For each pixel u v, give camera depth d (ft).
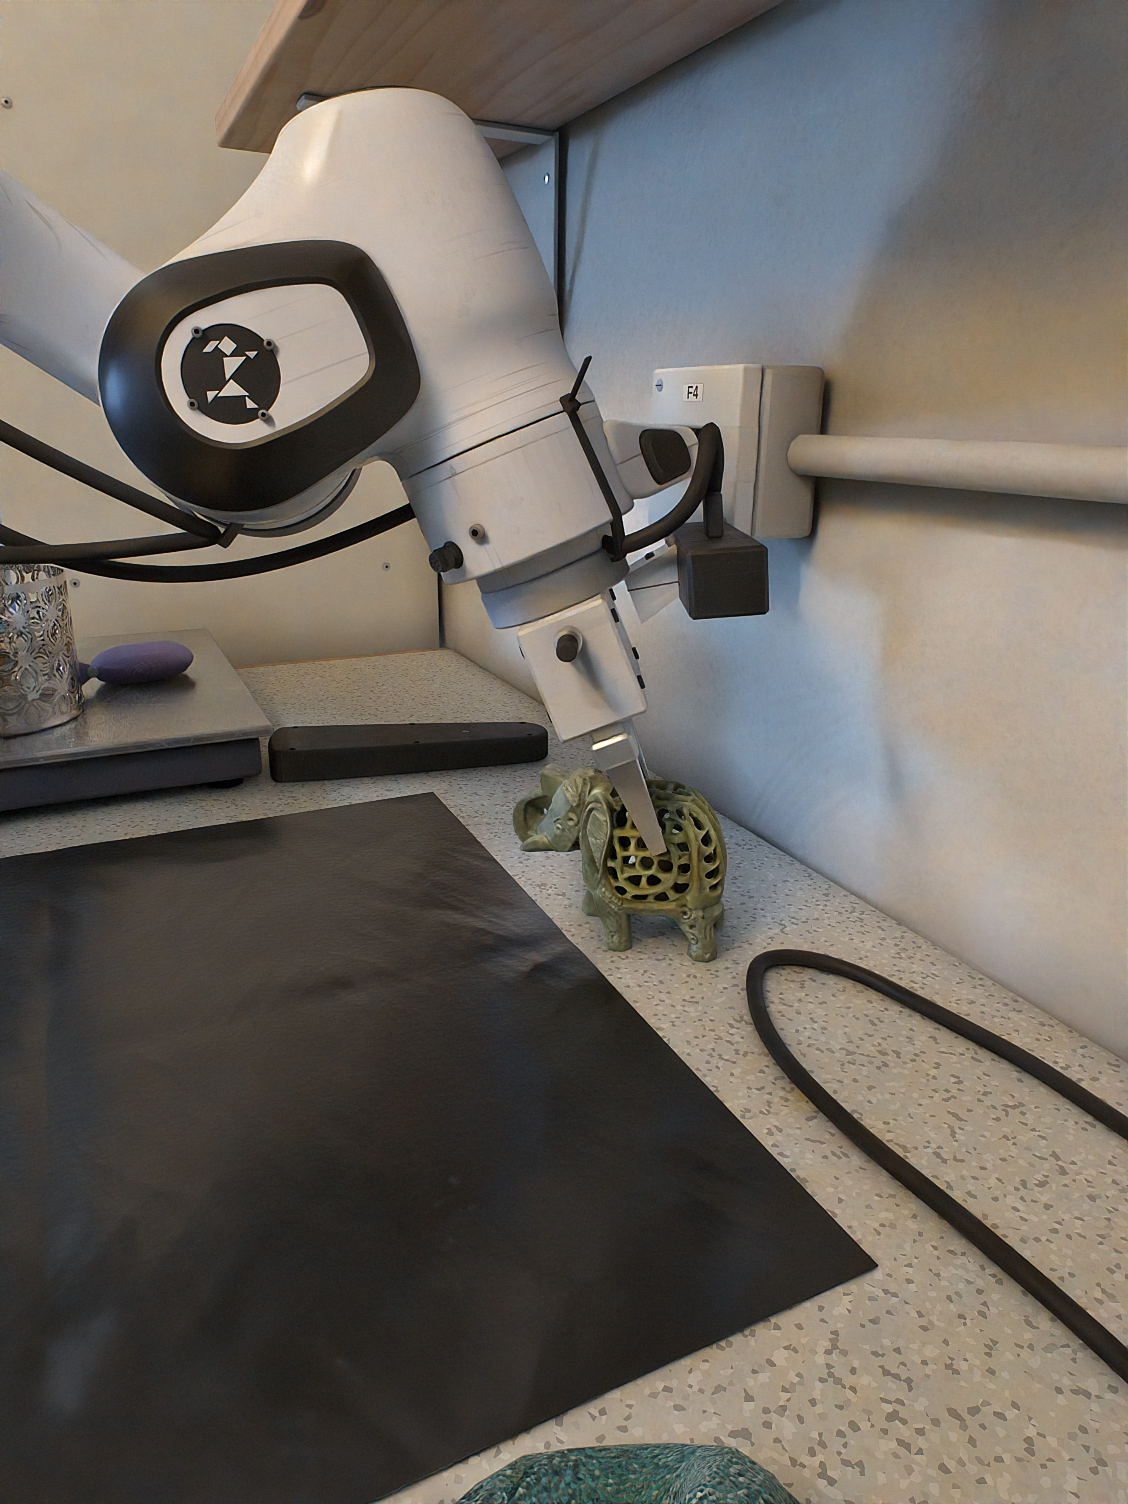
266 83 1.980
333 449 1.164
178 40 2.671
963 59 1.314
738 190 1.764
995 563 1.364
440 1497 0.742
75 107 2.613
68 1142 1.088
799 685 1.789
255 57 1.957
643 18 1.629
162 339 1.078
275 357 1.103
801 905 1.653
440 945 1.500
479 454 1.218
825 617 1.700
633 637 2.309
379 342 1.132
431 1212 1.001
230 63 2.738
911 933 1.568
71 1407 0.799
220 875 1.719
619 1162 1.072
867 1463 0.771
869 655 1.616
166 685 2.360
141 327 1.087
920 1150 1.102
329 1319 0.882
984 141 1.302
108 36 2.602
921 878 1.567
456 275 1.166
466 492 1.240
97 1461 0.758
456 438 1.221
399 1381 0.826
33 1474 0.749
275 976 1.410
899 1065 1.247
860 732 1.659
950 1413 0.811
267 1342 0.859
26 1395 0.809
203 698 2.258
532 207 2.491
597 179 2.195
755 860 1.819
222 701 2.237
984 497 1.369
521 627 1.318
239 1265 0.936
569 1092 1.182
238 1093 1.171
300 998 1.363
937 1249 0.971
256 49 1.941
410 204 1.146
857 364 1.560
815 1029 1.318
